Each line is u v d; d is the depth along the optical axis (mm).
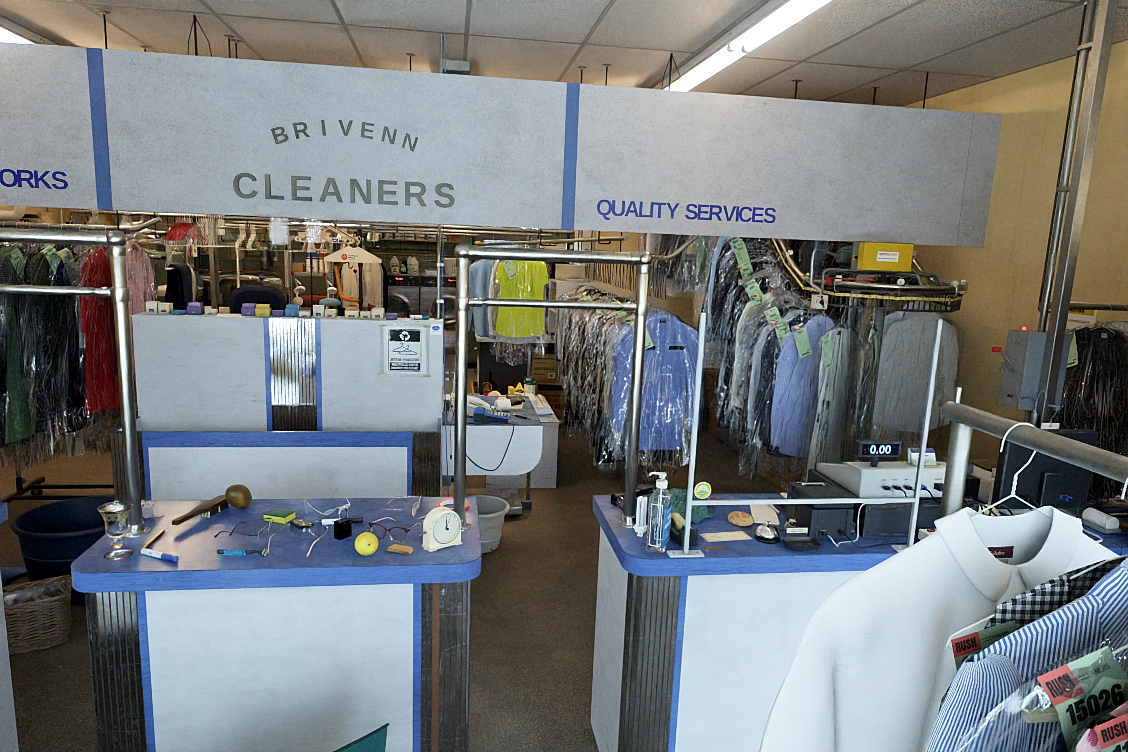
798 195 4178
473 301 2272
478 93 3833
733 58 3722
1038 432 907
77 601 3643
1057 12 3132
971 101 4520
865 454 2517
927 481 2544
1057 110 3876
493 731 2837
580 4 3279
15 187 3604
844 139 4158
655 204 4070
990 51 3760
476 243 7509
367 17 3604
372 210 3862
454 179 3893
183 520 2301
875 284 3720
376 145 3807
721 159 4078
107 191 3663
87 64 3551
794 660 942
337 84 3728
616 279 7613
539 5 3313
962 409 1038
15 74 3517
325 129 3758
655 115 3983
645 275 2333
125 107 3610
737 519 2516
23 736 2706
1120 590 729
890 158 4217
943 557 943
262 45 4227
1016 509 2722
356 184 3820
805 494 2449
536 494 5526
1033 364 2857
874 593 939
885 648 957
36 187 3616
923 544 946
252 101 3686
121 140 3633
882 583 941
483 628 3587
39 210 7955
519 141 3906
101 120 3603
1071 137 2753
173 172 3693
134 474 2222
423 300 11835
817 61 4092
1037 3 3037
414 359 3885
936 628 949
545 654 3382
